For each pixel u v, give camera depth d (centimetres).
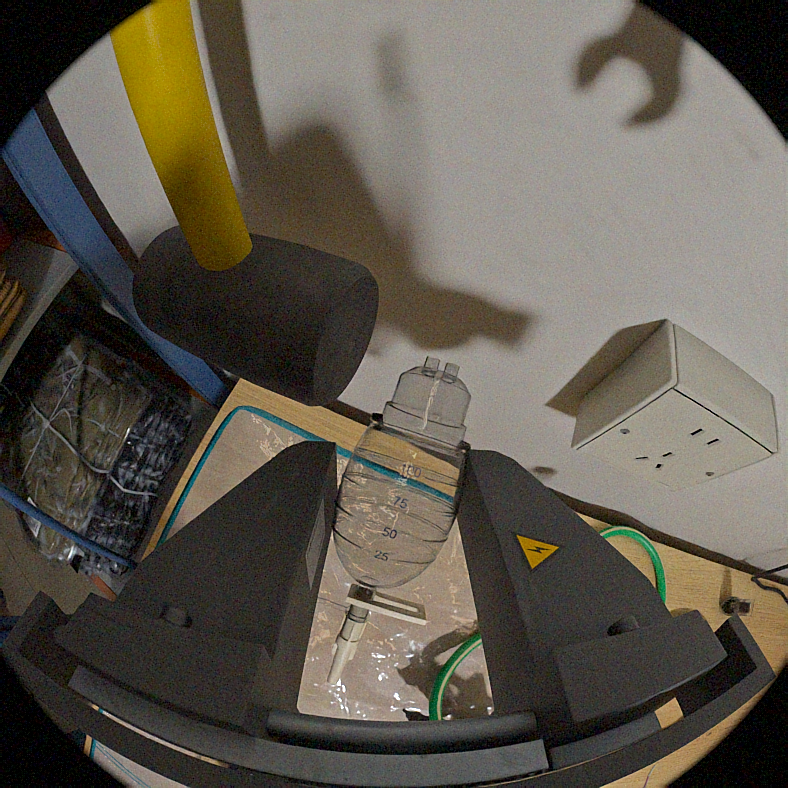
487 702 23.1
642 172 7.1
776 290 6.7
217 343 10.4
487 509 7.8
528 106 7.1
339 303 9.8
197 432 59.3
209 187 7.2
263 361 10.1
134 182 16.3
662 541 34.5
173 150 5.7
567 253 11.3
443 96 7.9
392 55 7.0
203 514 6.8
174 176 6.5
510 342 17.5
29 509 20.5
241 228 9.1
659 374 10.7
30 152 9.5
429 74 7.3
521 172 9.3
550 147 8.1
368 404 34.9
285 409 35.0
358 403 35.9
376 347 24.1
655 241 8.8
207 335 10.4
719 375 10.0
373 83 8.1
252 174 13.6
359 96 8.7
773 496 15.2
